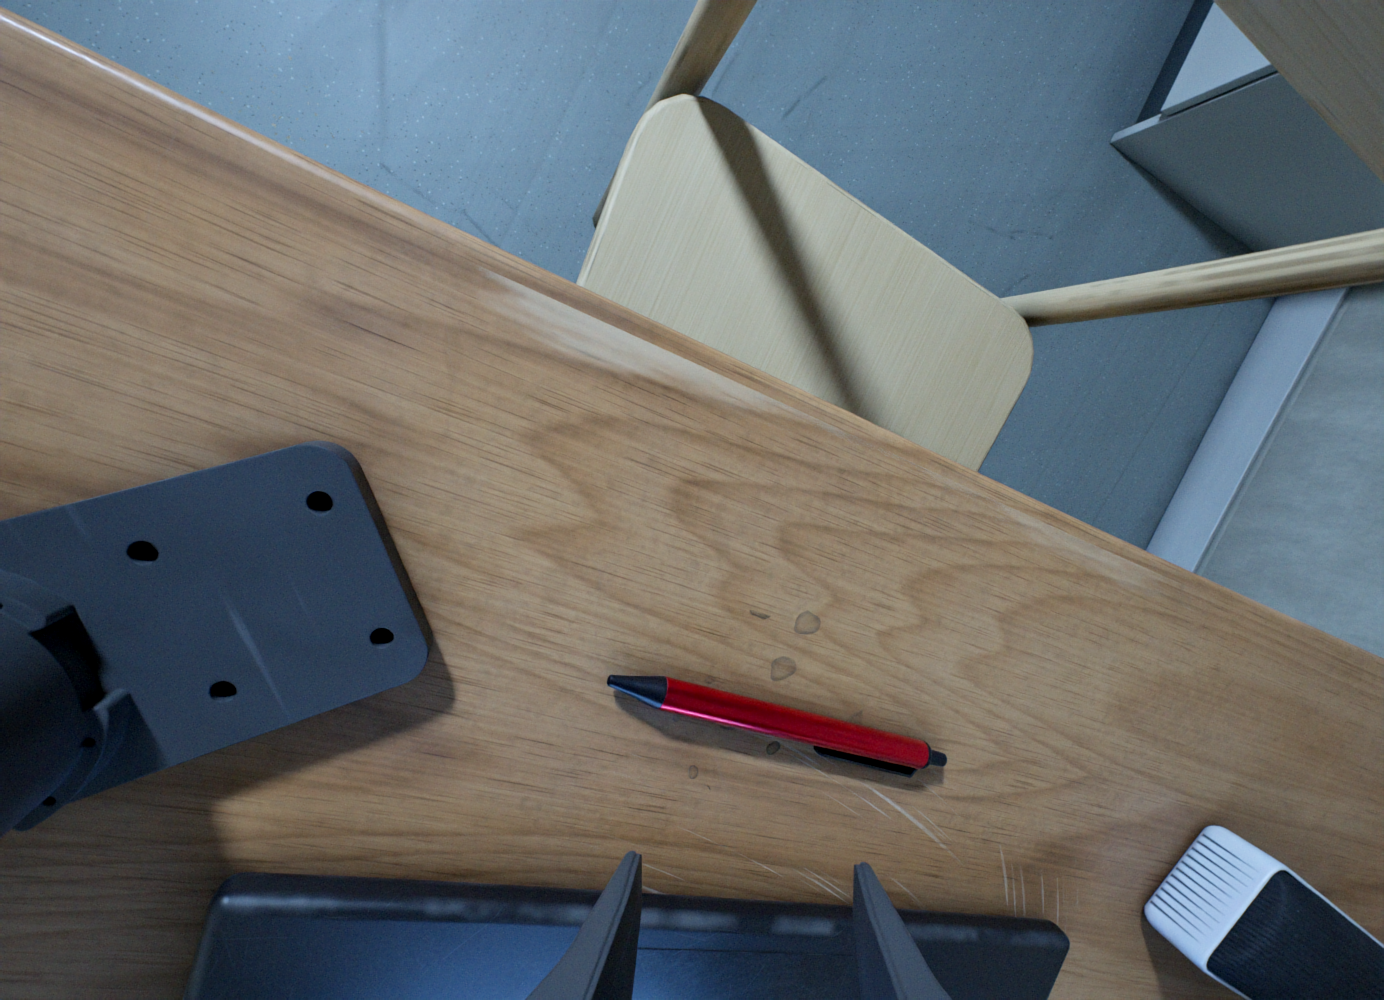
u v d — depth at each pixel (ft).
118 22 2.239
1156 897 0.994
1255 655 0.951
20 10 2.171
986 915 0.895
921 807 0.835
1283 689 0.987
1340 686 1.023
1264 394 3.844
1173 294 1.416
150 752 0.530
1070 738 0.884
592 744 0.679
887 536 0.723
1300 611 3.378
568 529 0.619
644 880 0.739
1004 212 3.329
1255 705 0.978
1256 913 0.906
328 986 0.602
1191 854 0.990
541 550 0.616
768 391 0.643
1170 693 0.919
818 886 0.817
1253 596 3.583
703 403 0.627
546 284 0.563
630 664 0.670
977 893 0.904
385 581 0.550
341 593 0.542
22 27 0.440
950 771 0.835
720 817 0.748
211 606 0.517
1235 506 3.814
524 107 2.617
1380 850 1.162
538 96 2.622
